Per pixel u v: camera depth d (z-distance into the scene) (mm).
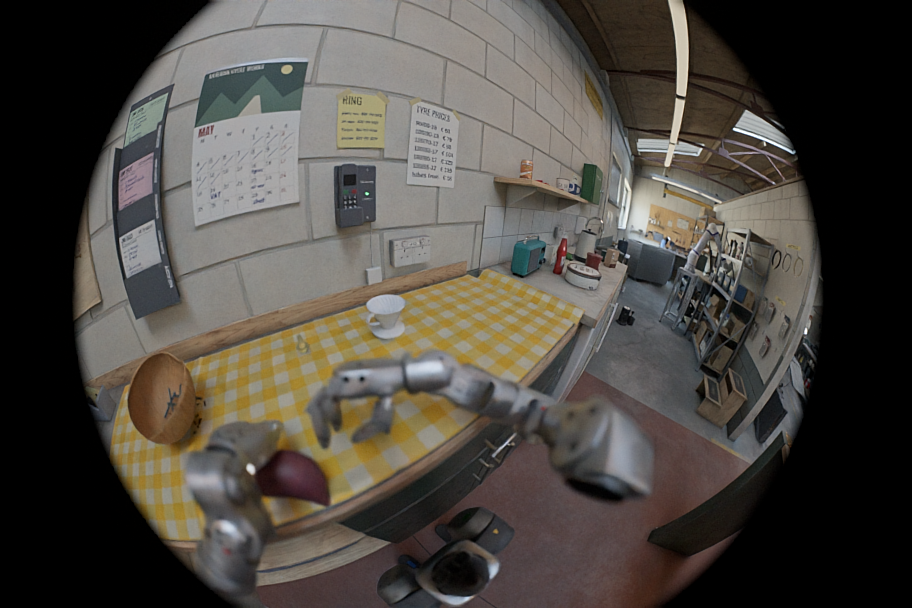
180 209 238
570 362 829
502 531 277
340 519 189
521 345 554
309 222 517
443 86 578
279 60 233
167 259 222
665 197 4369
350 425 319
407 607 111
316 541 288
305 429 291
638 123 2370
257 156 341
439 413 364
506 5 461
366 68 400
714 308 1441
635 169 4864
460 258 969
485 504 779
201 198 273
